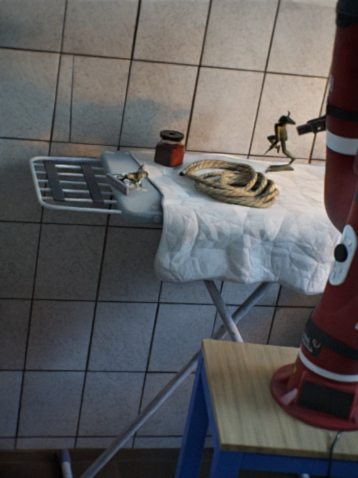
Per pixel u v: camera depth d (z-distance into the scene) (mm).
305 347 1865
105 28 2293
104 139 2410
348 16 1770
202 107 2427
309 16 2383
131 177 2199
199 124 2445
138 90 2375
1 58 2275
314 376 1854
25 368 2647
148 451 2839
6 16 2235
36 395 2691
